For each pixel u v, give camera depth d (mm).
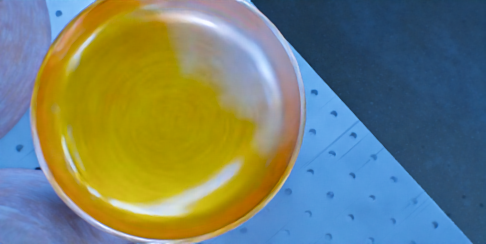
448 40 1570
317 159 702
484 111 1536
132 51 637
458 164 1511
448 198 1495
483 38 1572
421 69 1555
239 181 611
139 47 638
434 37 1571
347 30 1572
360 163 701
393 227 688
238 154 619
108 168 614
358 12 1581
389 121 1529
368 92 1542
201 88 634
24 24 692
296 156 585
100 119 625
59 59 614
